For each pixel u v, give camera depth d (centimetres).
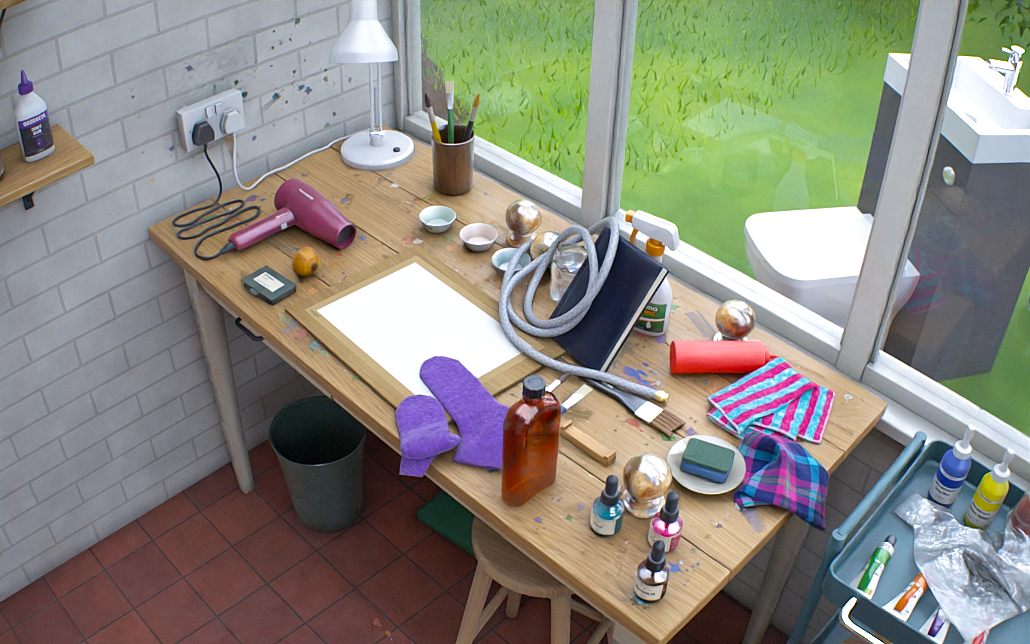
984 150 235.0
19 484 205.0
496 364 167.6
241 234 191.3
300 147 225.6
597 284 164.2
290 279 186.4
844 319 281.7
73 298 196.4
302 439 243.0
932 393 166.8
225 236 197.4
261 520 241.2
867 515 184.1
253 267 189.2
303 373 183.6
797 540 183.4
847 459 182.1
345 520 238.4
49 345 196.6
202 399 238.7
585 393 158.8
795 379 161.3
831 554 132.4
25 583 217.7
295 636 214.7
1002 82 261.5
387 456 260.3
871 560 133.9
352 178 215.9
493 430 153.2
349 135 230.4
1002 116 255.6
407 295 181.8
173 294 217.2
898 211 153.3
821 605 204.8
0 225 174.7
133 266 205.1
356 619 219.4
